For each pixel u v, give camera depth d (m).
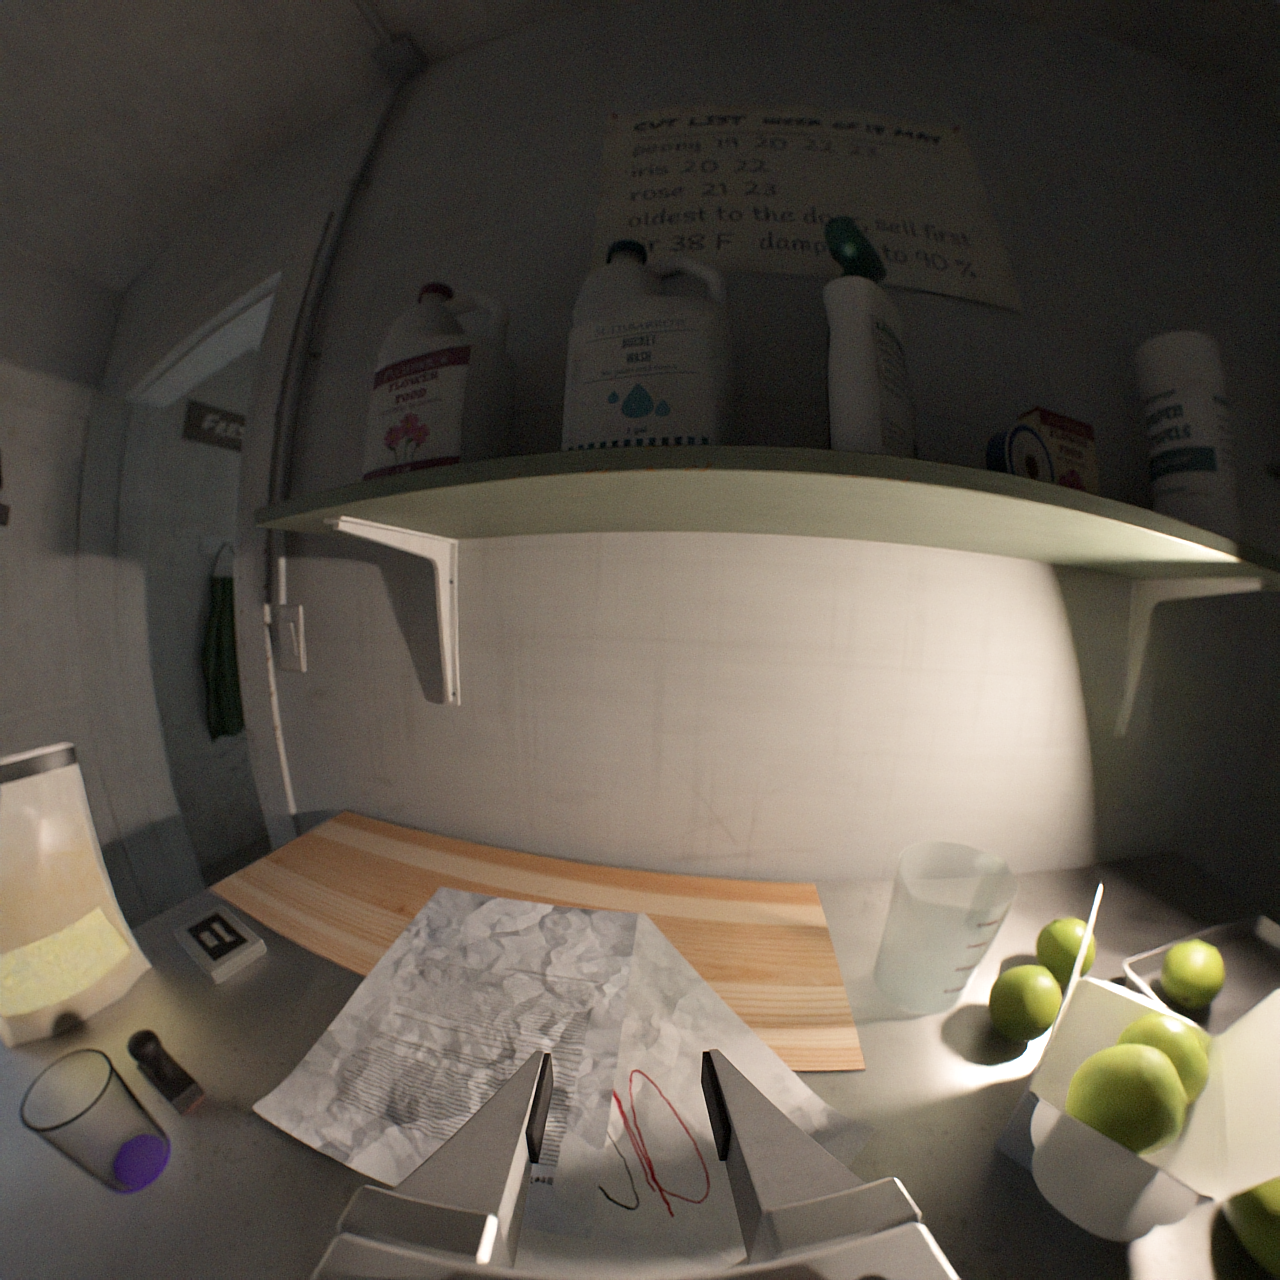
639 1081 0.252
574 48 0.360
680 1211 0.149
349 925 0.382
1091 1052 0.162
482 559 0.551
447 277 0.494
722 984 0.354
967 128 0.291
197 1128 0.118
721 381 0.316
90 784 0.727
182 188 0.447
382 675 0.608
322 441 0.572
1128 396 0.344
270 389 0.567
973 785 0.482
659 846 0.569
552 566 0.536
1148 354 0.243
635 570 0.519
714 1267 0.111
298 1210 0.101
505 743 0.585
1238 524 0.211
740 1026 0.303
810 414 0.453
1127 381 0.339
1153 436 0.276
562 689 0.558
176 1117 0.117
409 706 0.606
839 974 0.353
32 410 0.415
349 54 0.309
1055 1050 0.186
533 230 0.462
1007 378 0.391
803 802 0.526
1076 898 0.385
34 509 0.498
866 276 0.262
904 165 0.340
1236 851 0.375
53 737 0.610
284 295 0.535
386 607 0.589
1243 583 0.215
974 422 0.413
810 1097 0.228
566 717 0.563
